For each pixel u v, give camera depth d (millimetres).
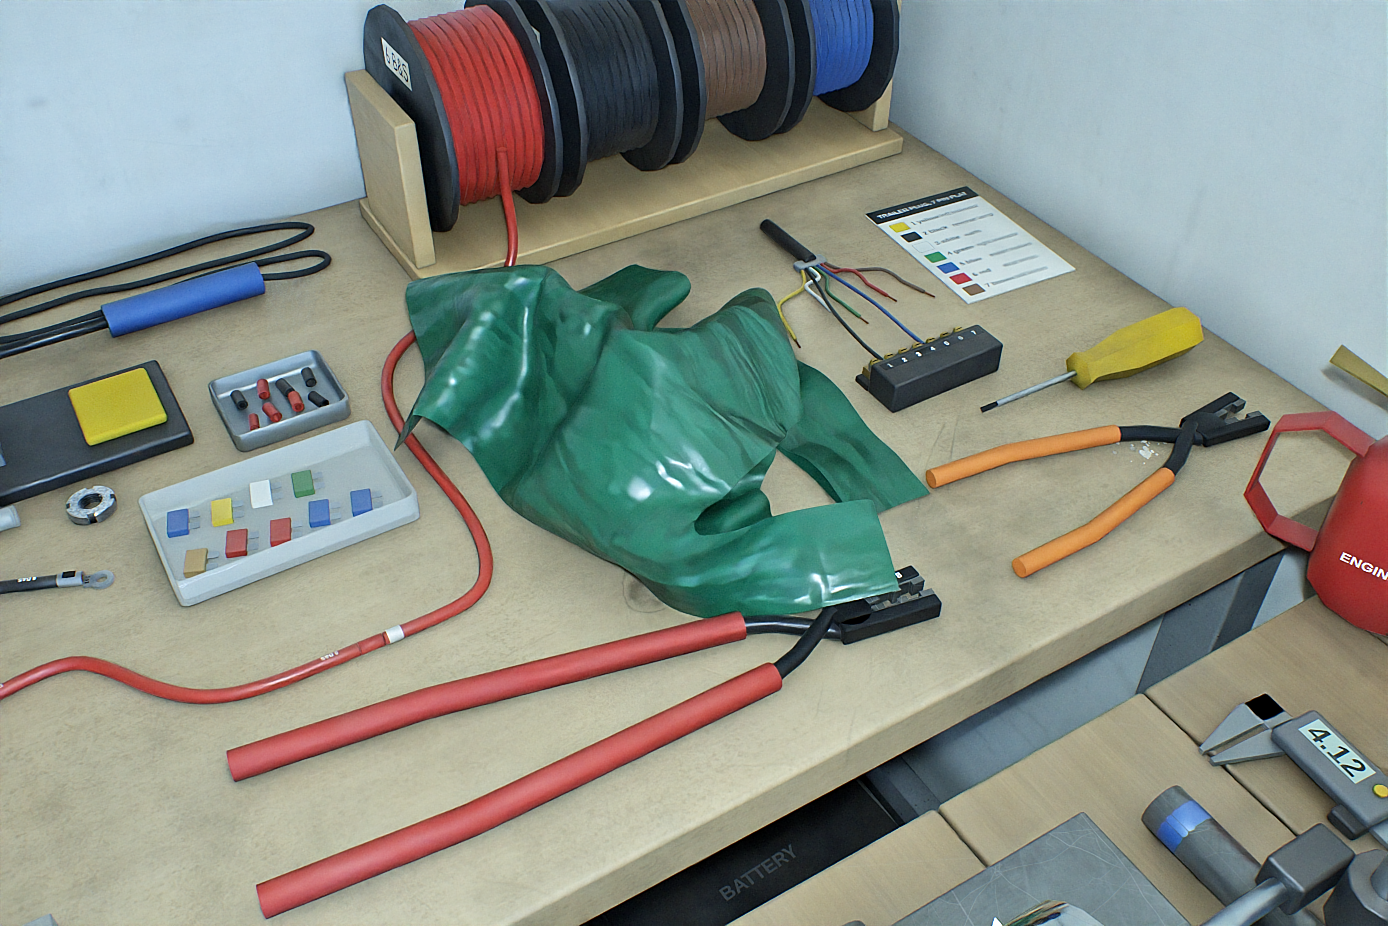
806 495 798
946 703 689
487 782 643
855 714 674
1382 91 755
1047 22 964
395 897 596
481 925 586
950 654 704
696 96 964
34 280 967
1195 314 936
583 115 918
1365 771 631
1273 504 792
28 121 900
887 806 1662
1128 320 936
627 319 769
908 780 1481
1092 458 824
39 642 710
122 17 893
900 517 784
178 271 975
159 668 696
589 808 631
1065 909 359
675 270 985
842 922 587
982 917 556
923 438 838
